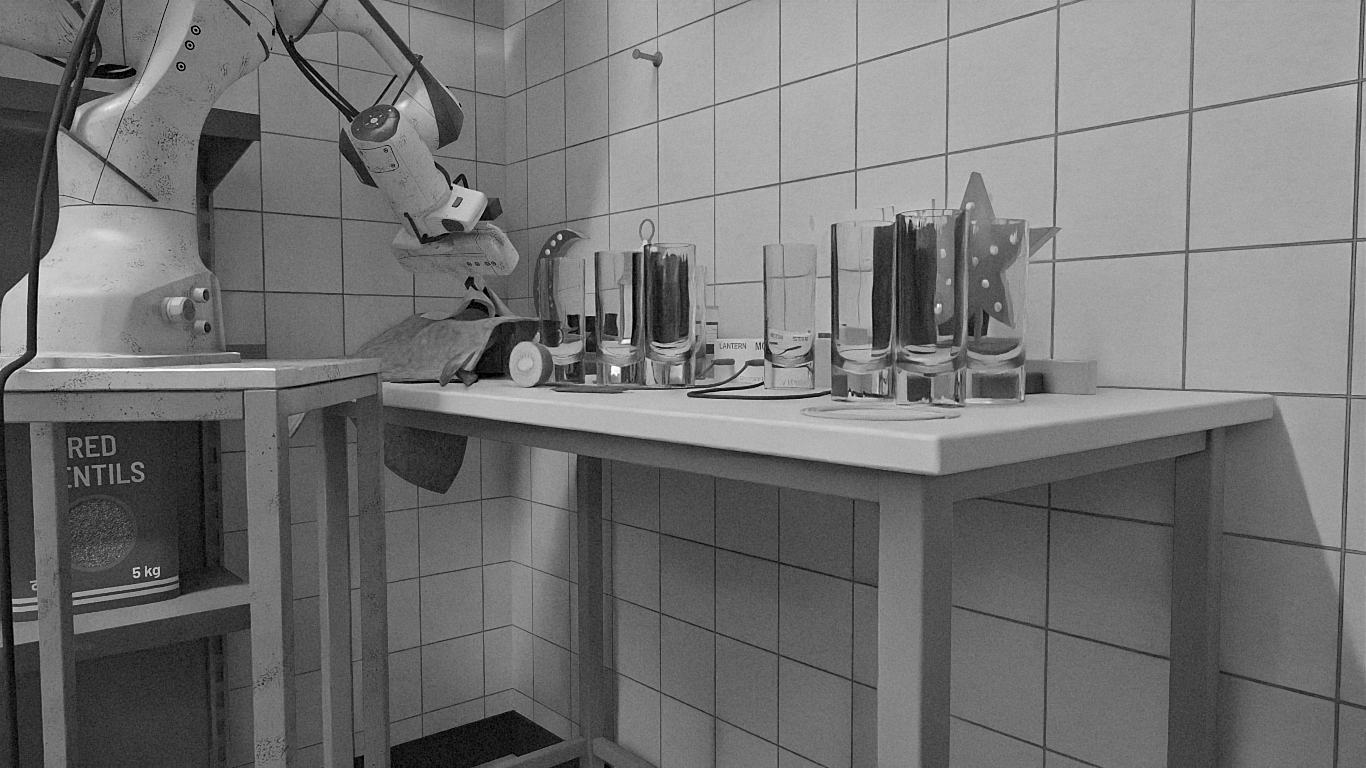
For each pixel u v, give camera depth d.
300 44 1.762
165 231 0.827
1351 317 0.880
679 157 1.613
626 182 1.731
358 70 1.837
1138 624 1.043
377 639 1.063
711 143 1.550
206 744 1.678
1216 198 0.965
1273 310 0.929
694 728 1.641
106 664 1.569
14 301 0.738
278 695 0.713
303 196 1.777
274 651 0.711
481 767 2.056
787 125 1.418
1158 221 1.010
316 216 1.795
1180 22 0.985
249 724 1.750
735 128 1.505
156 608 1.397
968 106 1.181
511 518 2.104
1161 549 1.021
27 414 0.683
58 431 1.021
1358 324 0.876
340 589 1.433
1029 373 0.932
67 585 1.036
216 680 1.681
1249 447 0.951
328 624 1.423
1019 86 1.127
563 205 1.894
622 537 1.783
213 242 1.635
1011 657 1.165
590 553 1.744
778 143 1.434
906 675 0.602
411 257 1.428
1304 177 0.905
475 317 1.539
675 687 1.677
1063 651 1.112
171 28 0.821
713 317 1.455
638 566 1.748
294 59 1.226
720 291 1.547
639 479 1.735
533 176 1.977
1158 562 1.024
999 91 1.148
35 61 1.493
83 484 1.360
